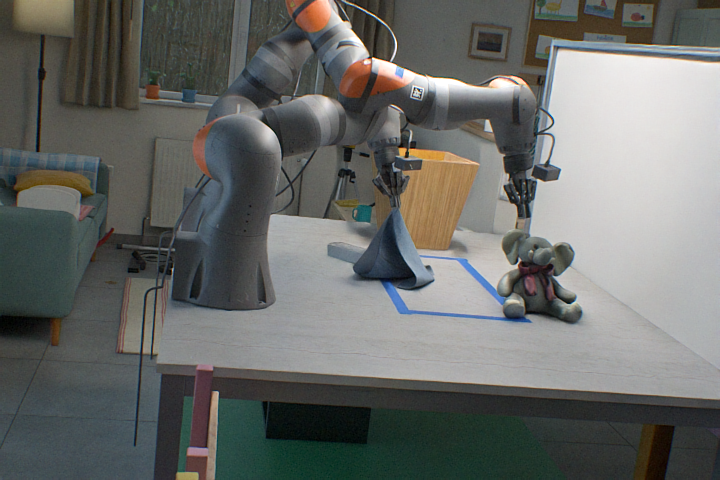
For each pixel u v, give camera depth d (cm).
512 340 235.3
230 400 332.7
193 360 195.7
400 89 253.5
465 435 326.2
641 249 277.0
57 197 439.7
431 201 323.1
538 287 260.6
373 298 258.8
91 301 508.0
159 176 622.6
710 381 221.4
